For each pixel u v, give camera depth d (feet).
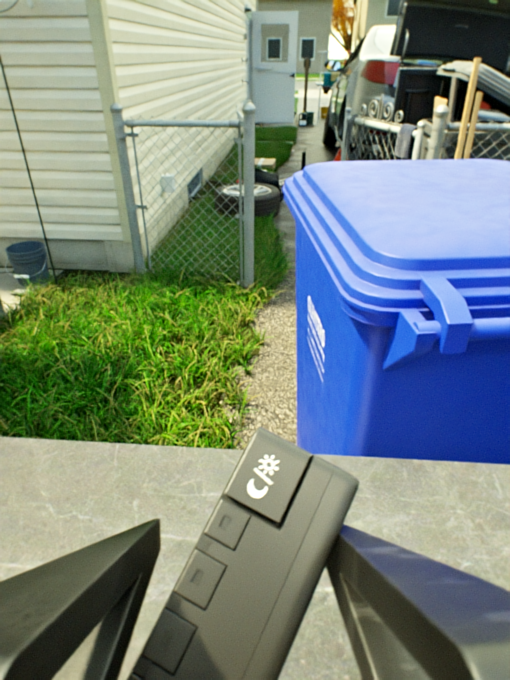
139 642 1.384
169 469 1.960
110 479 1.913
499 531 1.710
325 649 1.369
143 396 6.547
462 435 2.947
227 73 21.955
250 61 31.745
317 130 30.536
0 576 1.557
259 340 7.983
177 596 0.362
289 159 21.452
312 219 3.204
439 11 13.814
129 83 9.479
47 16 8.164
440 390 2.695
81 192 9.792
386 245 2.356
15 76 8.684
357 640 0.345
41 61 8.513
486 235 2.405
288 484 0.391
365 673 0.329
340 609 0.385
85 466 1.973
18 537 1.683
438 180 3.422
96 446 2.074
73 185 9.700
